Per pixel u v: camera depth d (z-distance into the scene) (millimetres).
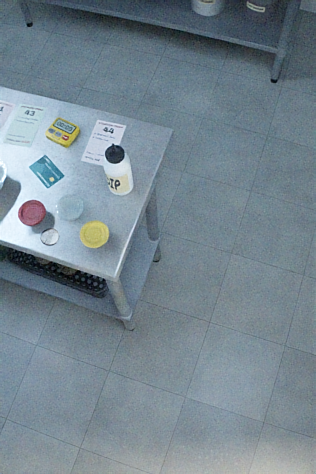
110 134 1270
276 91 2365
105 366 1914
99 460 1786
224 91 2372
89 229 1144
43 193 1214
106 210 1192
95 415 1847
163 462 1777
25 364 1924
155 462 1778
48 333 1967
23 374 1910
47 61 2479
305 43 2477
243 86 2381
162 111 2338
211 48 2476
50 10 2618
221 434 1808
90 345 1945
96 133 1272
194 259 2063
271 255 2059
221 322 1963
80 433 1824
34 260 1825
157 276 2041
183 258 2066
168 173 2214
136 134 1268
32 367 1919
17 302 2018
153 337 1950
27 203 1169
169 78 2410
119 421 1836
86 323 1978
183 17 2247
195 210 2144
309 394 1849
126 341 1947
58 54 2493
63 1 2314
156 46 2491
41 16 2603
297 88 2370
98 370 1909
